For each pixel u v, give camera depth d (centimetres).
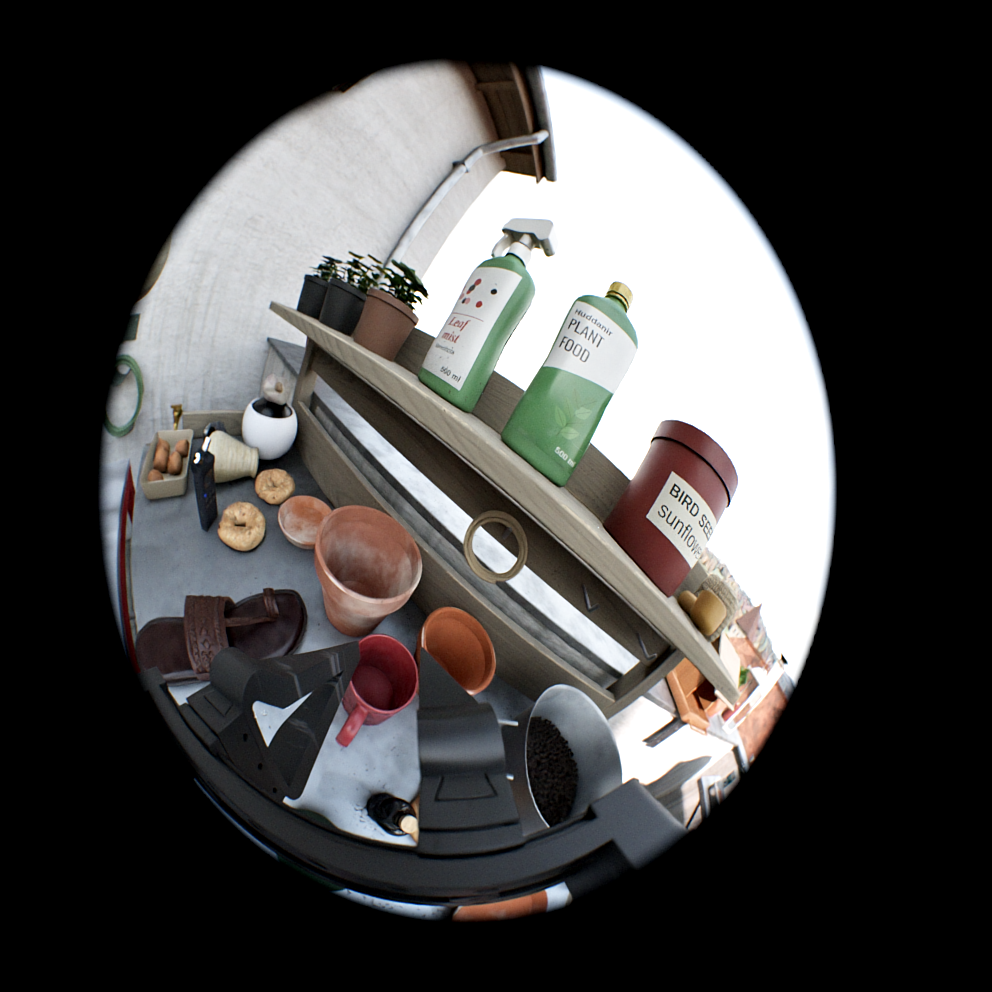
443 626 28.7
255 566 21.5
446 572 33.9
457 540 38.0
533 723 22.2
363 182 44.6
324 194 36.9
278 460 40.1
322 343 19.1
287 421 35.9
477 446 14.2
